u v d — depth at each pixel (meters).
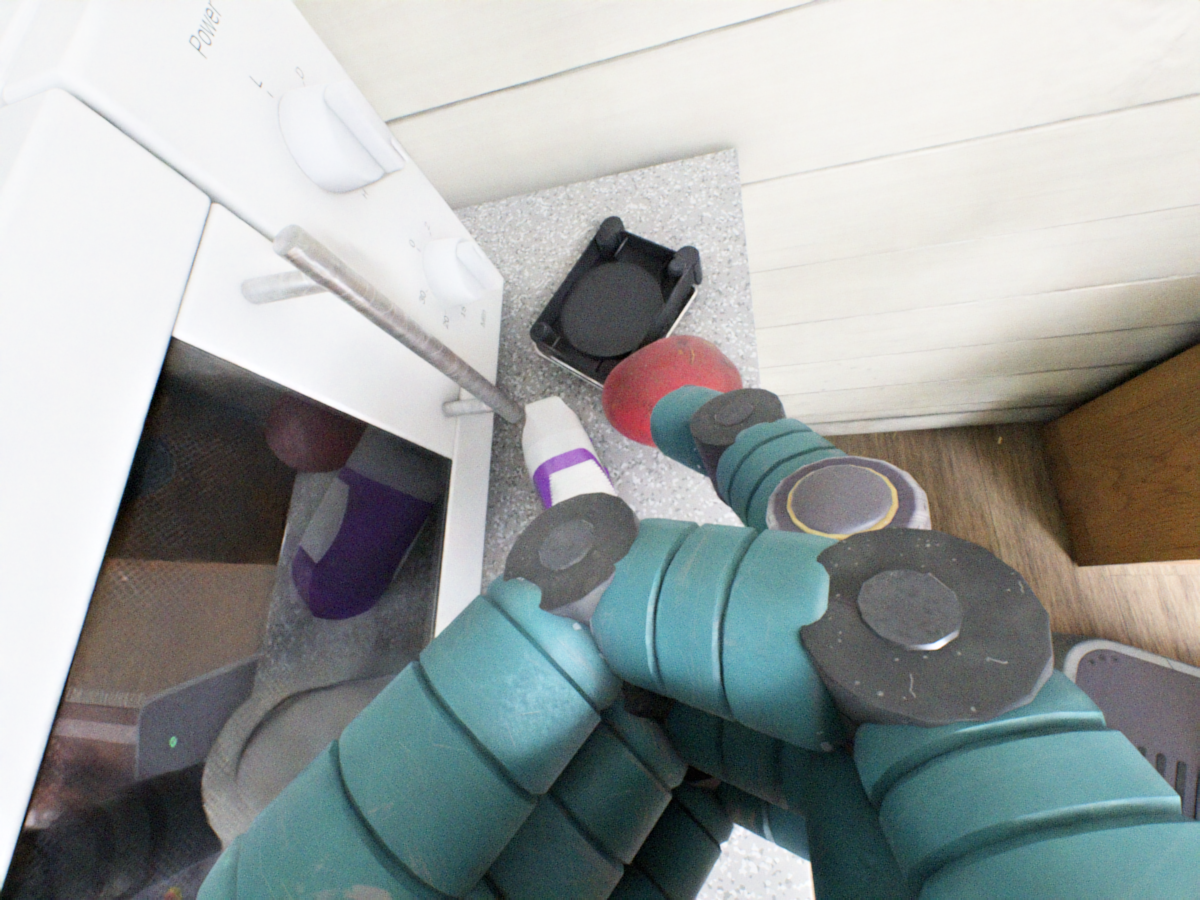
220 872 0.067
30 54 0.141
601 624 0.079
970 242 0.529
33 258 0.123
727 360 0.299
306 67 0.213
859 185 0.453
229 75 0.178
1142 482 0.811
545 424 0.291
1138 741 0.681
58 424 0.126
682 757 0.100
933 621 0.054
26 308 0.121
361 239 0.239
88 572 0.129
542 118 0.390
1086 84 0.362
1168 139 0.405
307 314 0.204
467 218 0.450
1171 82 0.361
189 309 0.159
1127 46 0.337
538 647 0.078
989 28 0.326
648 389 0.280
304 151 0.200
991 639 0.051
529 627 0.079
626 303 0.357
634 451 0.340
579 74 0.357
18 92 0.138
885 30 0.328
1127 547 0.852
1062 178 0.444
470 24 0.325
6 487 0.116
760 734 0.087
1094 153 0.419
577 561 0.085
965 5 0.314
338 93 0.190
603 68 0.353
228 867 0.067
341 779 0.070
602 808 0.091
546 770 0.075
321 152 0.200
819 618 0.061
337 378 0.217
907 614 0.056
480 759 0.070
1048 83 0.362
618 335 0.352
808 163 0.431
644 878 0.108
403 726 0.072
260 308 0.183
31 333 0.122
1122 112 0.384
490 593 0.090
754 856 0.257
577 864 0.087
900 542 0.064
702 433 0.159
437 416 0.290
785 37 0.332
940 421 1.074
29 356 0.121
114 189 0.141
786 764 0.084
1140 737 0.682
